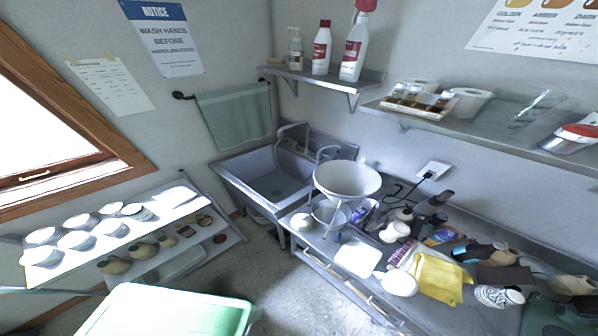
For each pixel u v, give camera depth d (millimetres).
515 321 586
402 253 728
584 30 384
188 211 878
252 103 953
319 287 1341
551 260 710
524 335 549
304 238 787
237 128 1009
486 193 721
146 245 998
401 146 821
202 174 1173
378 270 694
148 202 913
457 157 703
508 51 464
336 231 816
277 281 1364
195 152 1033
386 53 631
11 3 440
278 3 755
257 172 1424
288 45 853
